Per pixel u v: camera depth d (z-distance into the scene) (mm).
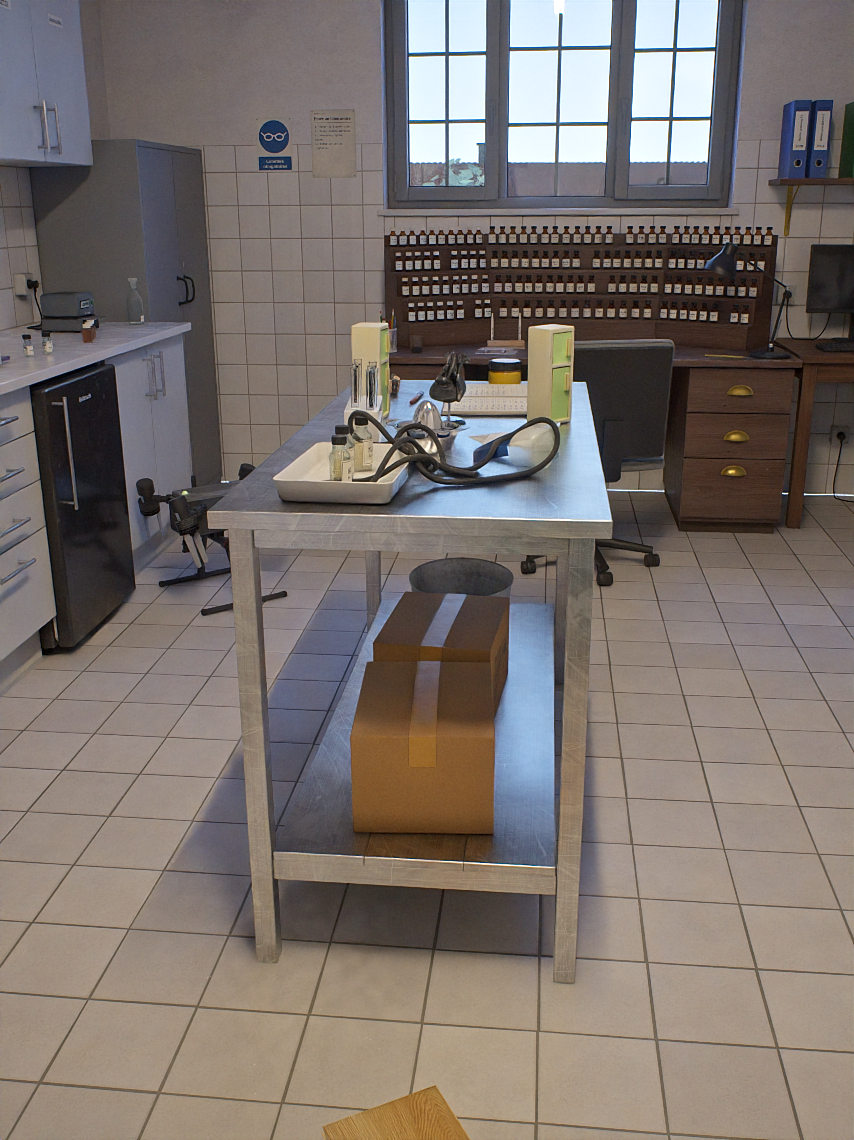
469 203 5176
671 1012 1901
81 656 3430
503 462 2051
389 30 4975
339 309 5275
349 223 5143
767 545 4515
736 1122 1670
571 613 1749
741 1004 1919
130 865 2336
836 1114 1683
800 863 2331
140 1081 1756
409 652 2359
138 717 3018
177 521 3676
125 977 1995
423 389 2877
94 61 4928
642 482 5385
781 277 5016
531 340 2366
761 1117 1679
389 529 1710
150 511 3897
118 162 4293
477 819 1996
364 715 2028
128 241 4386
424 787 1977
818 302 4853
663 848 2389
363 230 5148
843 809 2538
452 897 2223
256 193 5144
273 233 5194
